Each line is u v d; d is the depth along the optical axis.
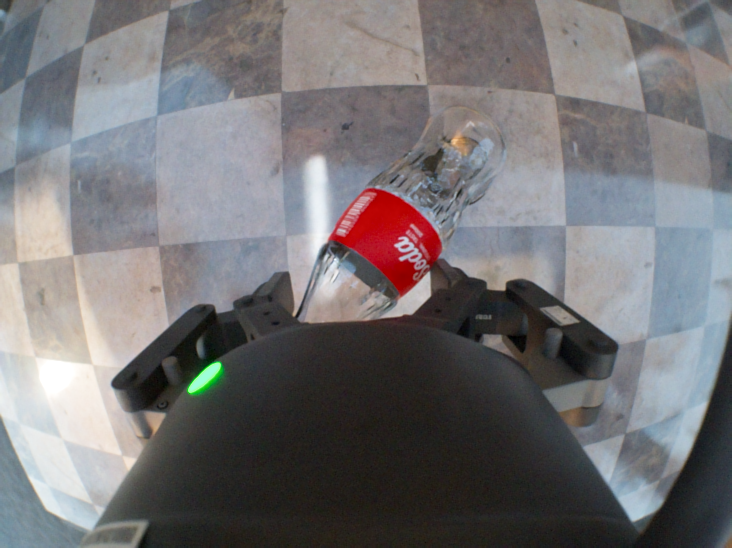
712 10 0.312
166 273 0.392
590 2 0.334
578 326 0.083
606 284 0.394
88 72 0.349
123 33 0.342
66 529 1.606
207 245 0.387
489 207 0.381
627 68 0.349
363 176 0.377
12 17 0.314
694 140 0.361
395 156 0.373
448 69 0.358
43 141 0.362
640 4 0.328
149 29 0.343
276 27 0.349
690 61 0.339
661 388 0.419
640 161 0.369
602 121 0.363
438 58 0.356
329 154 0.373
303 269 0.391
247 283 0.394
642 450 0.437
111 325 0.403
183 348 0.095
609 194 0.377
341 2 0.344
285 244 0.387
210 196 0.379
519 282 0.116
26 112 0.353
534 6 0.340
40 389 0.423
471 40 0.351
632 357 0.409
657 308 0.399
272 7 0.344
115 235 0.385
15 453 1.498
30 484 1.544
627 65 0.348
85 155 0.368
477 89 0.361
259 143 0.371
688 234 0.383
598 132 0.365
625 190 0.376
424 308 0.094
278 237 0.386
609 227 0.383
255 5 0.343
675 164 0.368
